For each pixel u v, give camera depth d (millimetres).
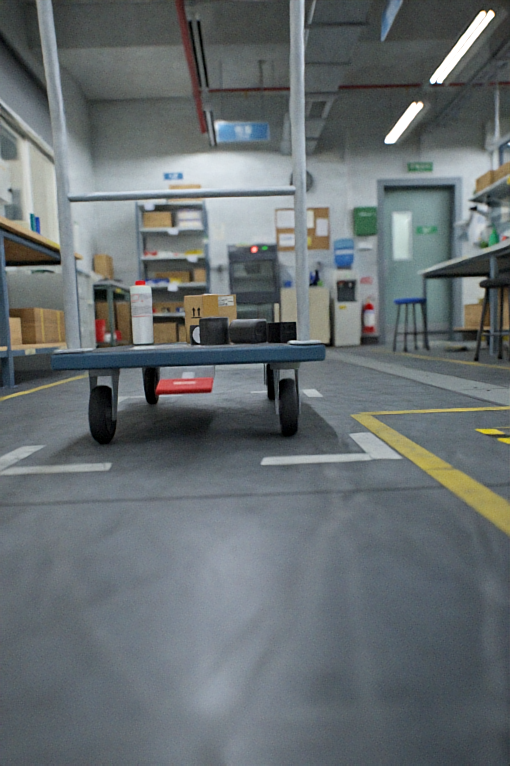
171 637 405
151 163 6981
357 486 776
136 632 414
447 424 1236
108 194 1041
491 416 1321
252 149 6994
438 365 3078
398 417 1356
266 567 520
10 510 722
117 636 409
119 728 312
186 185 6626
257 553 554
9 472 928
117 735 307
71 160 6090
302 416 1426
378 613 429
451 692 333
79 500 756
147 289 1638
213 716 320
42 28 977
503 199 5088
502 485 755
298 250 1057
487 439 1060
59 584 499
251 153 6999
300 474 852
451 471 834
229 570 516
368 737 299
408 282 7354
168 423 1390
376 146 7027
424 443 1044
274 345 1060
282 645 390
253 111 6951
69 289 1053
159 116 6930
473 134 7042
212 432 1241
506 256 3901
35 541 608
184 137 6961
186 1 4902
